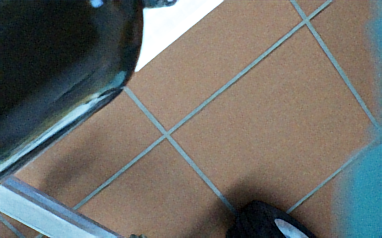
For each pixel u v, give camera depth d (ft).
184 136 4.605
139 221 4.738
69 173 4.493
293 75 4.653
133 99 4.438
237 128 4.682
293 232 4.806
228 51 4.480
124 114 4.449
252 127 4.708
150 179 4.650
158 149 4.590
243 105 4.635
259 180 4.863
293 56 4.606
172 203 4.753
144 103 4.457
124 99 4.415
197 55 4.437
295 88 4.690
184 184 4.726
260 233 4.368
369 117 4.926
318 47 4.630
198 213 4.831
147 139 4.547
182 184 4.722
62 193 4.528
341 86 4.774
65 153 4.440
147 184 4.657
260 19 4.461
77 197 4.564
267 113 4.700
